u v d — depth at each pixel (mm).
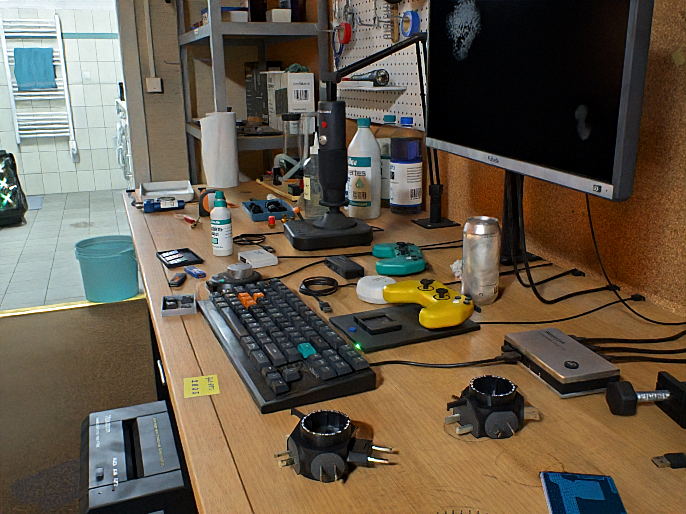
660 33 952
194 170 3050
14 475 1827
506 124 852
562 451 621
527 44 785
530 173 797
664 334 890
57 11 5807
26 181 6069
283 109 2393
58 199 5889
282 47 2820
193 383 766
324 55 2227
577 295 1048
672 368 789
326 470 574
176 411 711
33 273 3693
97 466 1213
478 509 540
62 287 3442
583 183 691
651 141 989
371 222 1573
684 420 653
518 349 794
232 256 1296
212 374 789
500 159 870
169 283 1111
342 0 2047
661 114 966
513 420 639
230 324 879
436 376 777
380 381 766
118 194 6096
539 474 583
